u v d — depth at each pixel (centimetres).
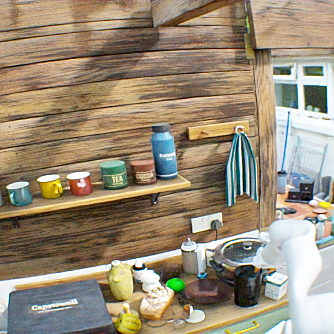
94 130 126.6
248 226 164.5
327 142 381.4
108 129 128.1
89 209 135.6
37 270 136.6
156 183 125.6
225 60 134.0
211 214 154.9
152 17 119.2
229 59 134.4
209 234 158.3
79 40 114.1
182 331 107.4
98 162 130.9
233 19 129.1
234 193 147.9
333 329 38.4
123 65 122.2
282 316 125.0
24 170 122.7
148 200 142.6
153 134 125.1
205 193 150.2
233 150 141.6
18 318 102.9
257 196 160.2
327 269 203.2
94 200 114.8
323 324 39.0
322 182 380.7
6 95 112.2
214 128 139.5
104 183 122.5
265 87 143.4
